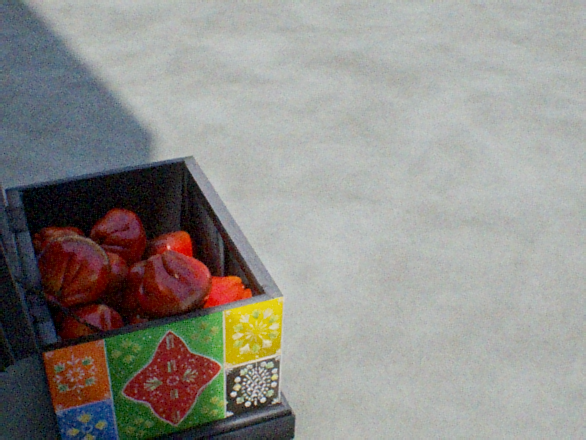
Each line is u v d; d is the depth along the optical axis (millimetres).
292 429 1044
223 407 991
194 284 892
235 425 1002
